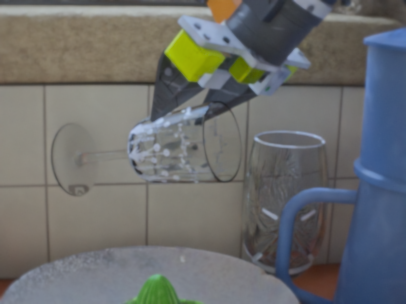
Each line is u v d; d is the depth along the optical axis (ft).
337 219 2.450
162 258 1.956
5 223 2.200
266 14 1.564
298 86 2.296
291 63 1.833
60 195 2.216
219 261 1.916
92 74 2.112
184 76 1.651
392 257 1.671
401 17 2.434
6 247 2.220
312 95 2.314
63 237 2.253
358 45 2.265
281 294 1.722
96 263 1.909
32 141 2.154
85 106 2.163
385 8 2.460
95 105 2.169
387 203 1.673
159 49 2.134
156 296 0.953
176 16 2.125
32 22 2.032
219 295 1.864
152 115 1.756
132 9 2.220
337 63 2.265
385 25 2.274
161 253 1.961
